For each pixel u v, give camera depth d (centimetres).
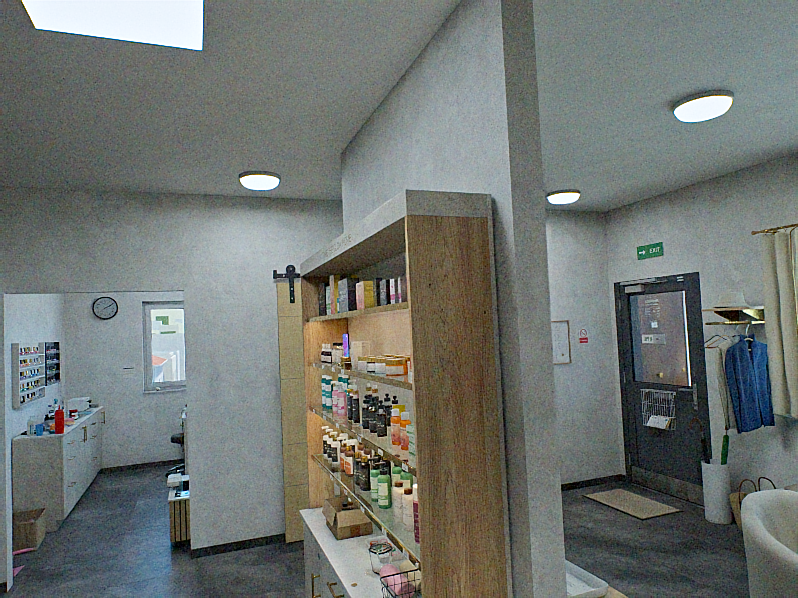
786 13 213.6
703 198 475.5
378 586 224.0
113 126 295.0
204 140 322.2
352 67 241.2
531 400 166.3
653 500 507.1
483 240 175.1
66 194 408.8
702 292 478.9
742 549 395.3
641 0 200.3
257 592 363.5
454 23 200.8
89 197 414.2
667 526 445.1
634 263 551.9
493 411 172.7
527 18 174.2
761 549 257.9
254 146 336.3
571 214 574.6
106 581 390.8
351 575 235.2
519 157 170.0
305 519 308.5
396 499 207.0
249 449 444.8
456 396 168.4
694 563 376.6
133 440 728.0
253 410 447.7
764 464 430.5
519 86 171.6
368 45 223.2
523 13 173.8
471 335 171.5
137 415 731.5
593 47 233.3
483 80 182.2
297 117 294.2
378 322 283.8
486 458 170.8
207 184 415.1
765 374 414.4
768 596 254.3
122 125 294.2
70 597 368.7
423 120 229.8
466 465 168.2
